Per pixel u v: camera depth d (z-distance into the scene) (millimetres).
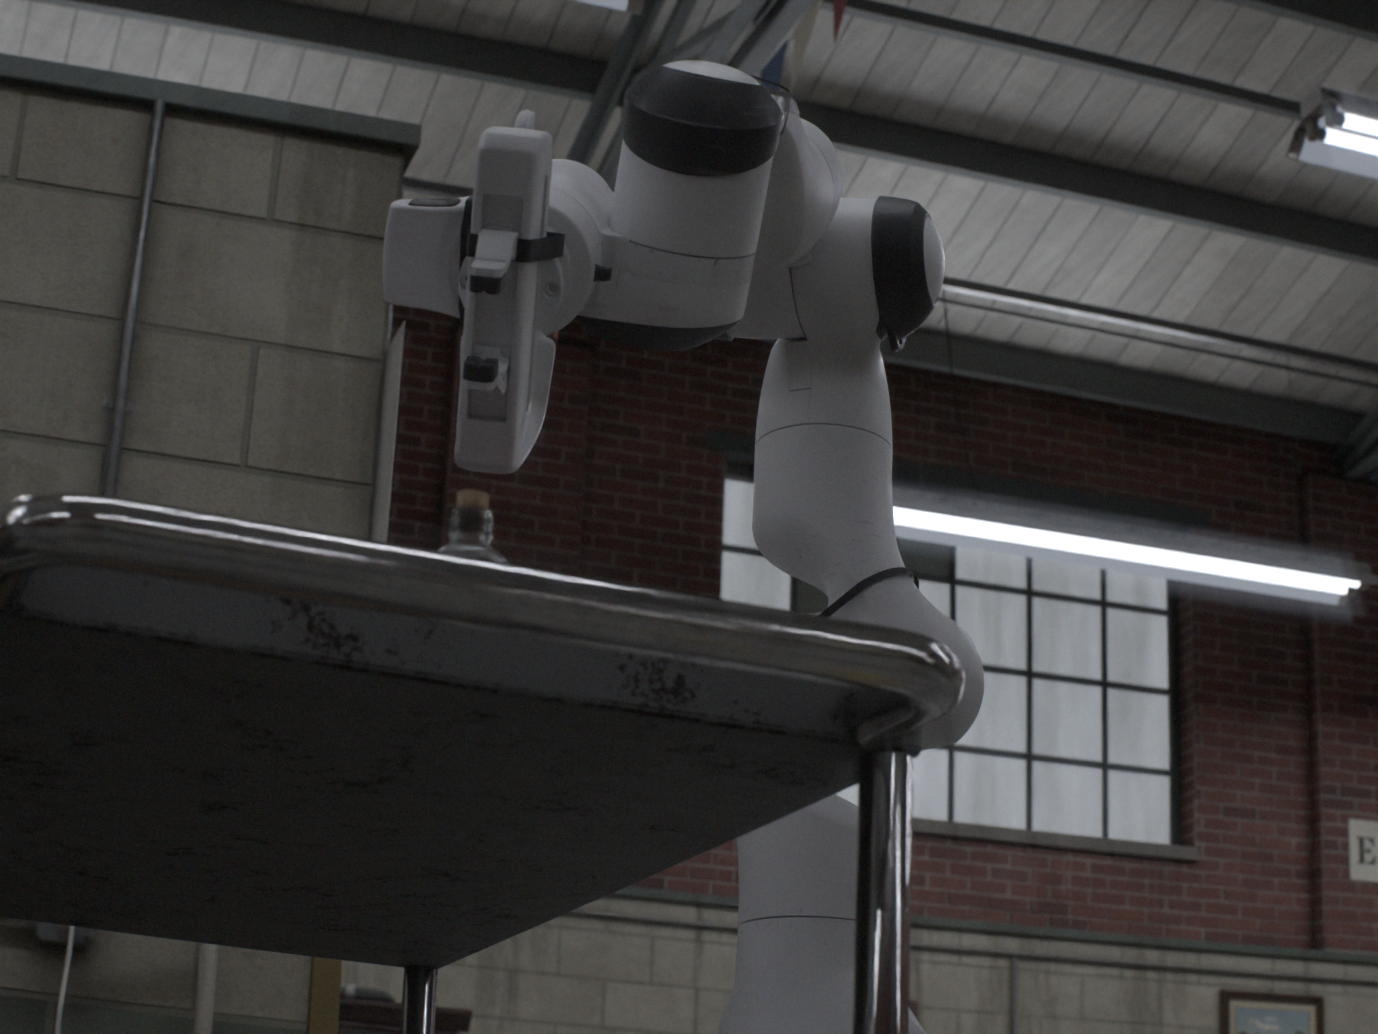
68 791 1326
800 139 1786
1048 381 12234
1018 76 10686
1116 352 12309
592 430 11534
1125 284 11879
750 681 1153
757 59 9032
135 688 1123
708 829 1342
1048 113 10885
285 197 3962
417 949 1736
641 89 1600
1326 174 11286
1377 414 12556
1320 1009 11762
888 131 10843
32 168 3835
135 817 1378
